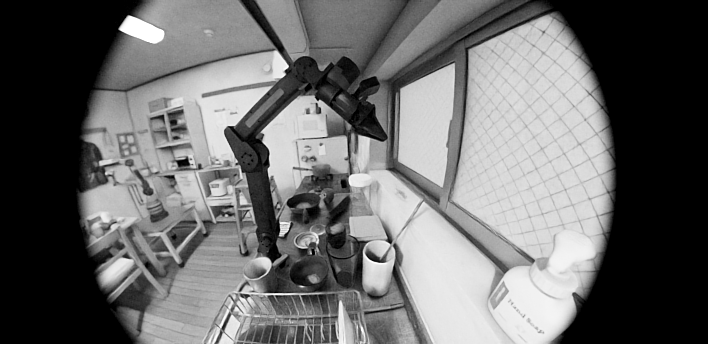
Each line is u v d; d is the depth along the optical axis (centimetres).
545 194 14.0
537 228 14.9
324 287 40.6
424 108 45.9
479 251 23.7
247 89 185.2
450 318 19.9
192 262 131.6
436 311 23.9
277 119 203.3
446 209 34.8
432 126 43.1
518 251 17.2
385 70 49.5
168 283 102.2
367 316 32.3
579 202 10.0
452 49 28.3
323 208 84.7
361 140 94.4
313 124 151.8
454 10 17.3
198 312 85.5
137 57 97.6
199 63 160.8
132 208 170.4
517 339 9.6
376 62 50.8
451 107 34.1
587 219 9.1
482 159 24.5
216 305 94.2
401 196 47.9
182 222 201.6
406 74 51.7
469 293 17.1
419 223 34.2
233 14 94.9
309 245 48.9
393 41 34.8
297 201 92.1
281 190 238.8
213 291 105.3
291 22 24.5
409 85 53.1
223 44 135.3
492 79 19.8
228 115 193.4
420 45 30.5
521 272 11.9
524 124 16.2
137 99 160.7
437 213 37.3
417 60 38.6
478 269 20.4
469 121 26.6
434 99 40.3
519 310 10.3
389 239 52.4
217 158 211.5
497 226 21.6
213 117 191.3
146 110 169.6
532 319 8.8
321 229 66.1
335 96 34.0
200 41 117.1
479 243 25.2
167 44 101.2
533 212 15.6
